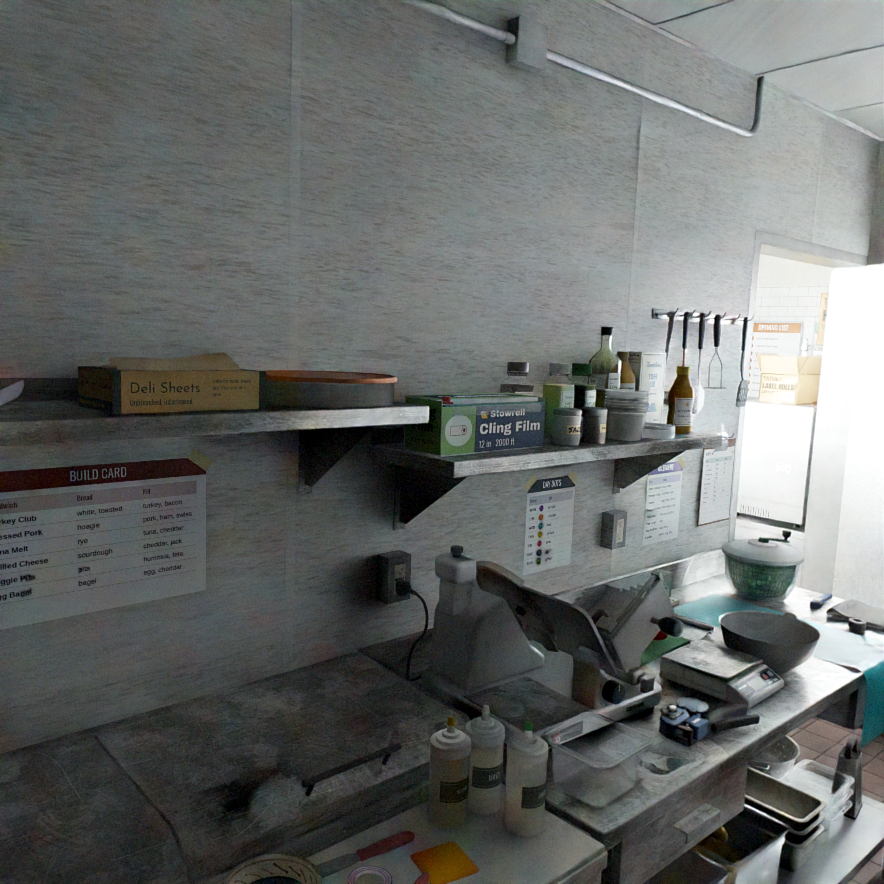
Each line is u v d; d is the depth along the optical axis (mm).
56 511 1457
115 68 1432
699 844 2271
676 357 2745
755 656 2140
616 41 2329
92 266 1447
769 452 4207
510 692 1821
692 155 2657
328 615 1895
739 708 1878
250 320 1666
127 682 1587
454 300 2036
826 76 2808
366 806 1405
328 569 1878
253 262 1654
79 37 1388
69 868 1125
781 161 3052
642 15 2343
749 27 2404
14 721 1456
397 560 1955
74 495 1474
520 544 2325
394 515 1988
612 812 1496
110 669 1561
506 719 1692
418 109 1887
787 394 4181
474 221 2048
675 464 2823
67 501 1467
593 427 2080
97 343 1469
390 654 2008
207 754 1425
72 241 1419
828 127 3269
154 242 1515
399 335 1932
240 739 1480
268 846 1277
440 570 1863
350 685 1719
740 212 2903
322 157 1732
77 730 1534
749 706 1926
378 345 1894
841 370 3799
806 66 2716
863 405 3737
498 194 2093
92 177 1429
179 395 1320
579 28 2218
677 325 2725
